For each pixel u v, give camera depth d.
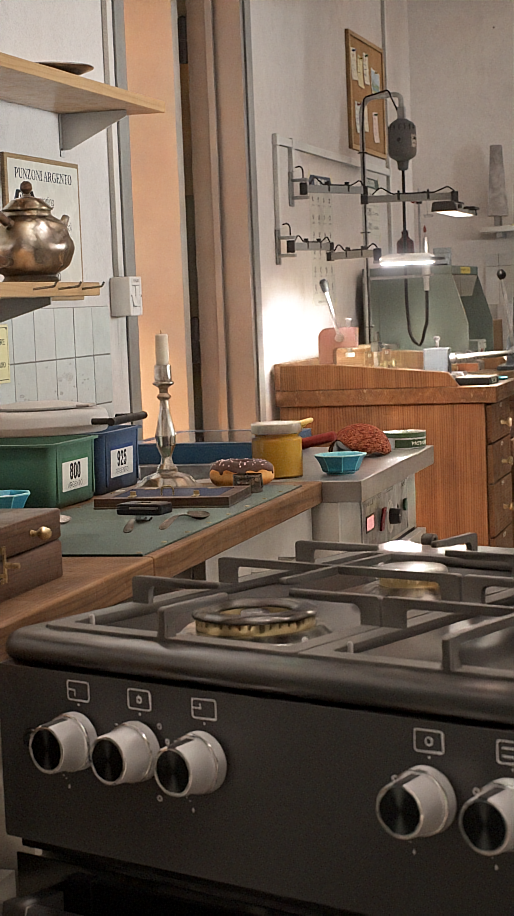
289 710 1.372
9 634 1.700
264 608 1.626
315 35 5.472
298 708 1.367
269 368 4.910
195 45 4.722
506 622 1.378
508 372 5.570
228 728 1.412
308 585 1.845
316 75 5.477
